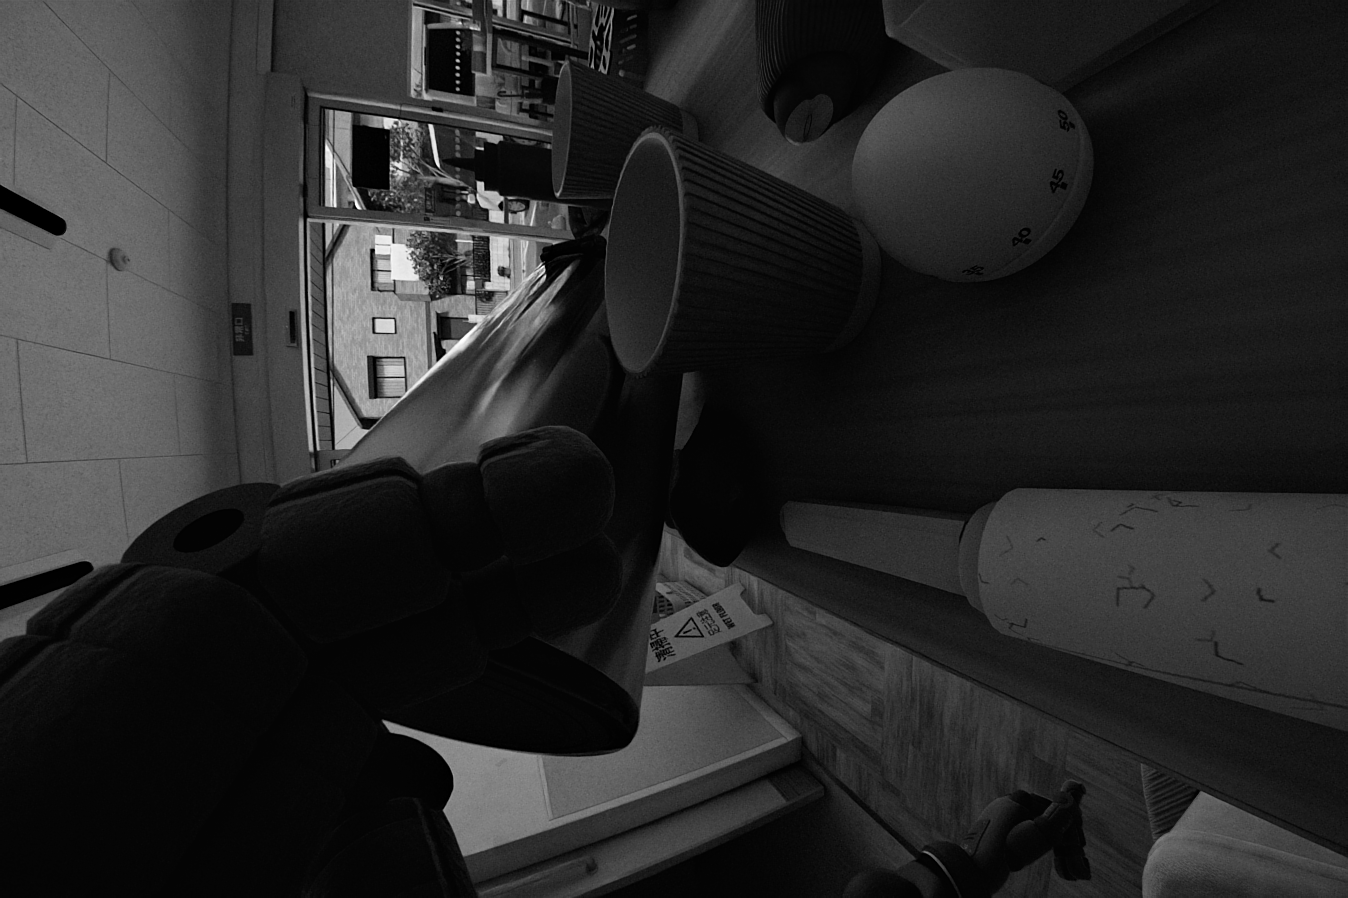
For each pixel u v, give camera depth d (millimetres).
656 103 335
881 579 214
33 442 1319
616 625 147
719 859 2235
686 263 145
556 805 1249
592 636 135
